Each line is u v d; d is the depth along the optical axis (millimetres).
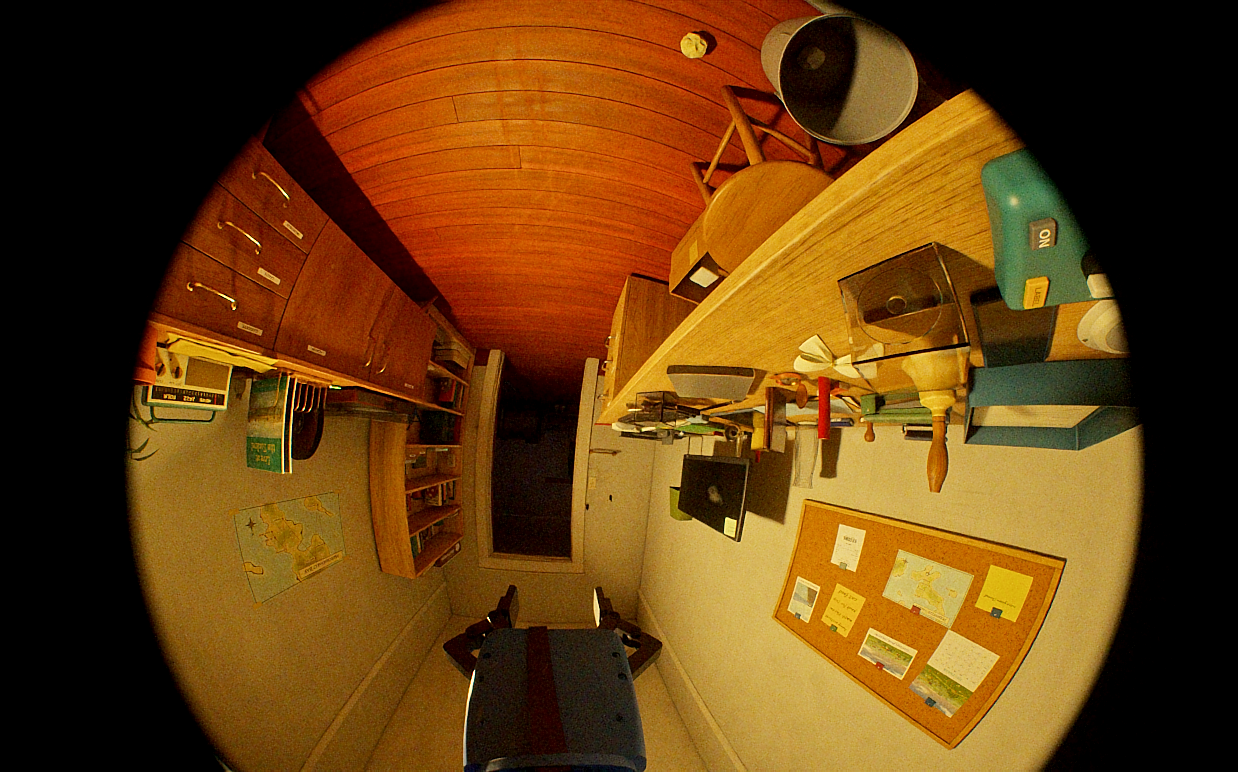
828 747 286
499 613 146
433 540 1546
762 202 194
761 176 151
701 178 307
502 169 301
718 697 871
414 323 729
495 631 119
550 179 374
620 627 162
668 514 1852
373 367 556
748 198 194
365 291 385
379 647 732
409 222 365
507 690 76
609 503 2205
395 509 963
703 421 735
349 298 332
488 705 65
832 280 104
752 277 132
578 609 2211
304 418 336
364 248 363
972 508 190
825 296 123
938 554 247
